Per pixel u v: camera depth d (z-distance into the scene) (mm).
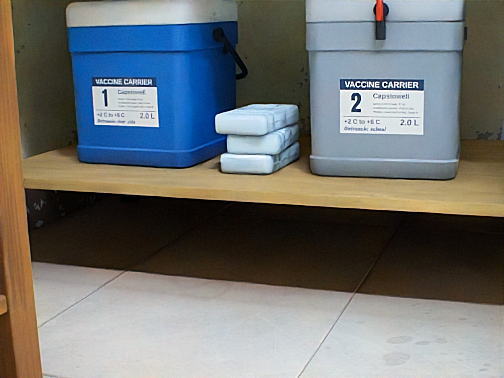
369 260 1447
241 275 1383
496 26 1636
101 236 1638
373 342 1093
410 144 1275
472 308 1203
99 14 1403
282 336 1122
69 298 1286
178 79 1380
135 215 1799
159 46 1372
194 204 1888
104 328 1162
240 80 1843
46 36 1702
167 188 1285
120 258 1491
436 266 1403
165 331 1148
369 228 1653
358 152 1300
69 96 1801
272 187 1257
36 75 1677
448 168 1269
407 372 999
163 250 1535
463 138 1706
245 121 1327
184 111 1396
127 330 1153
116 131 1445
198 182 1305
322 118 1303
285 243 1563
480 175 1309
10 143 823
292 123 1434
